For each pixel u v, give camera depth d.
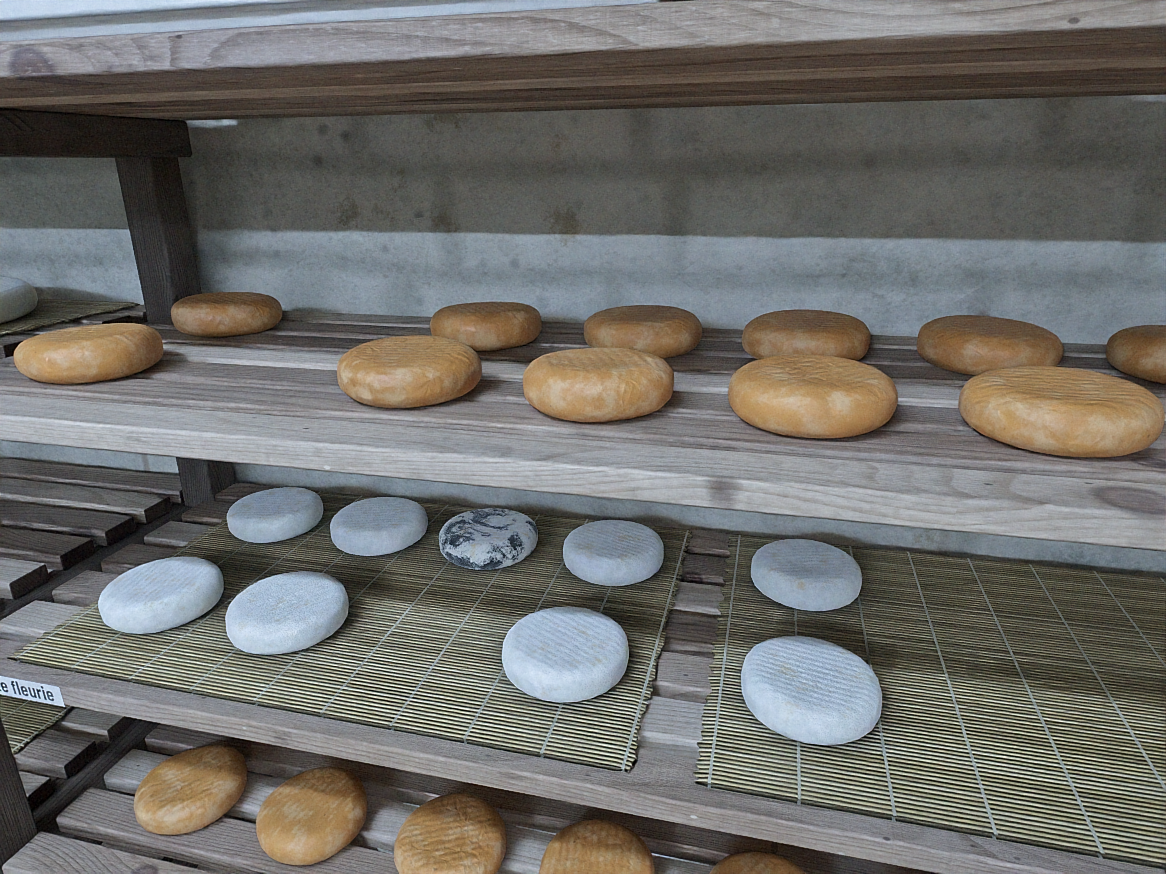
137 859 0.755
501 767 0.547
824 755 0.546
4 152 0.682
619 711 0.591
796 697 0.558
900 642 0.672
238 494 1.004
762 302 0.823
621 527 0.820
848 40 0.347
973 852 0.475
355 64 0.407
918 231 0.763
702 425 0.514
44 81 0.470
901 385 0.600
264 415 0.544
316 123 0.882
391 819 0.799
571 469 0.451
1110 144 0.701
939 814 0.496
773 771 0.532
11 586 0.796
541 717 0.586
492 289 0.892
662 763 0.548
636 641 0.677
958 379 0.617
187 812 0.770
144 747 0.930
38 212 1.019
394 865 0.746
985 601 0.733
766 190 0.784
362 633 0.693
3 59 0.454
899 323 0.795
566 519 0.910
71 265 1.034
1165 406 0.543
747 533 0.916
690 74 0.478
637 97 0.630
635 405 0.509
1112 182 0.710
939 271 0.770
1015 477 0.426
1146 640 0.672
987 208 0.741
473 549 0.784
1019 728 0.570
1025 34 0.331
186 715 0.608
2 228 1.042
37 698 0.647
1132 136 0.695
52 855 0.760
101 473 1.075
